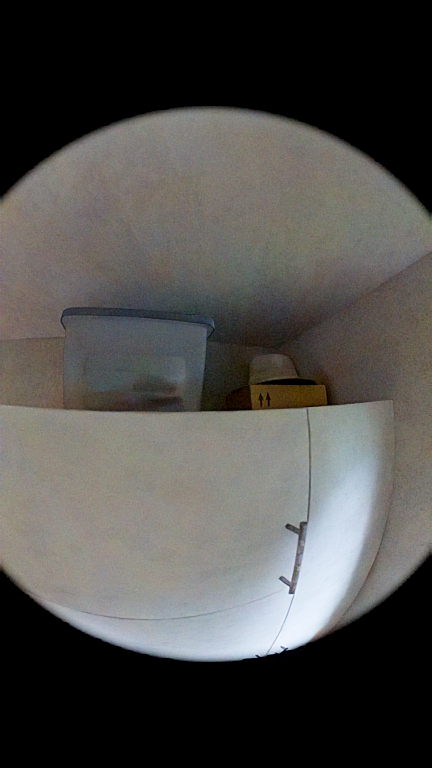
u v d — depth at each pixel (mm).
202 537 206
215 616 163
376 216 205
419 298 304
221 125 89
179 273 484
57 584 108
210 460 234
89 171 140
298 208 264
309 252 388
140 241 355
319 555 246
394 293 393
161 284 523
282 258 424
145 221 302
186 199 260
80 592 118
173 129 94
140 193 229
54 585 104
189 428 236
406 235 204
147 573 169
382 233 245
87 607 106
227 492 230
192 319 453
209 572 192
